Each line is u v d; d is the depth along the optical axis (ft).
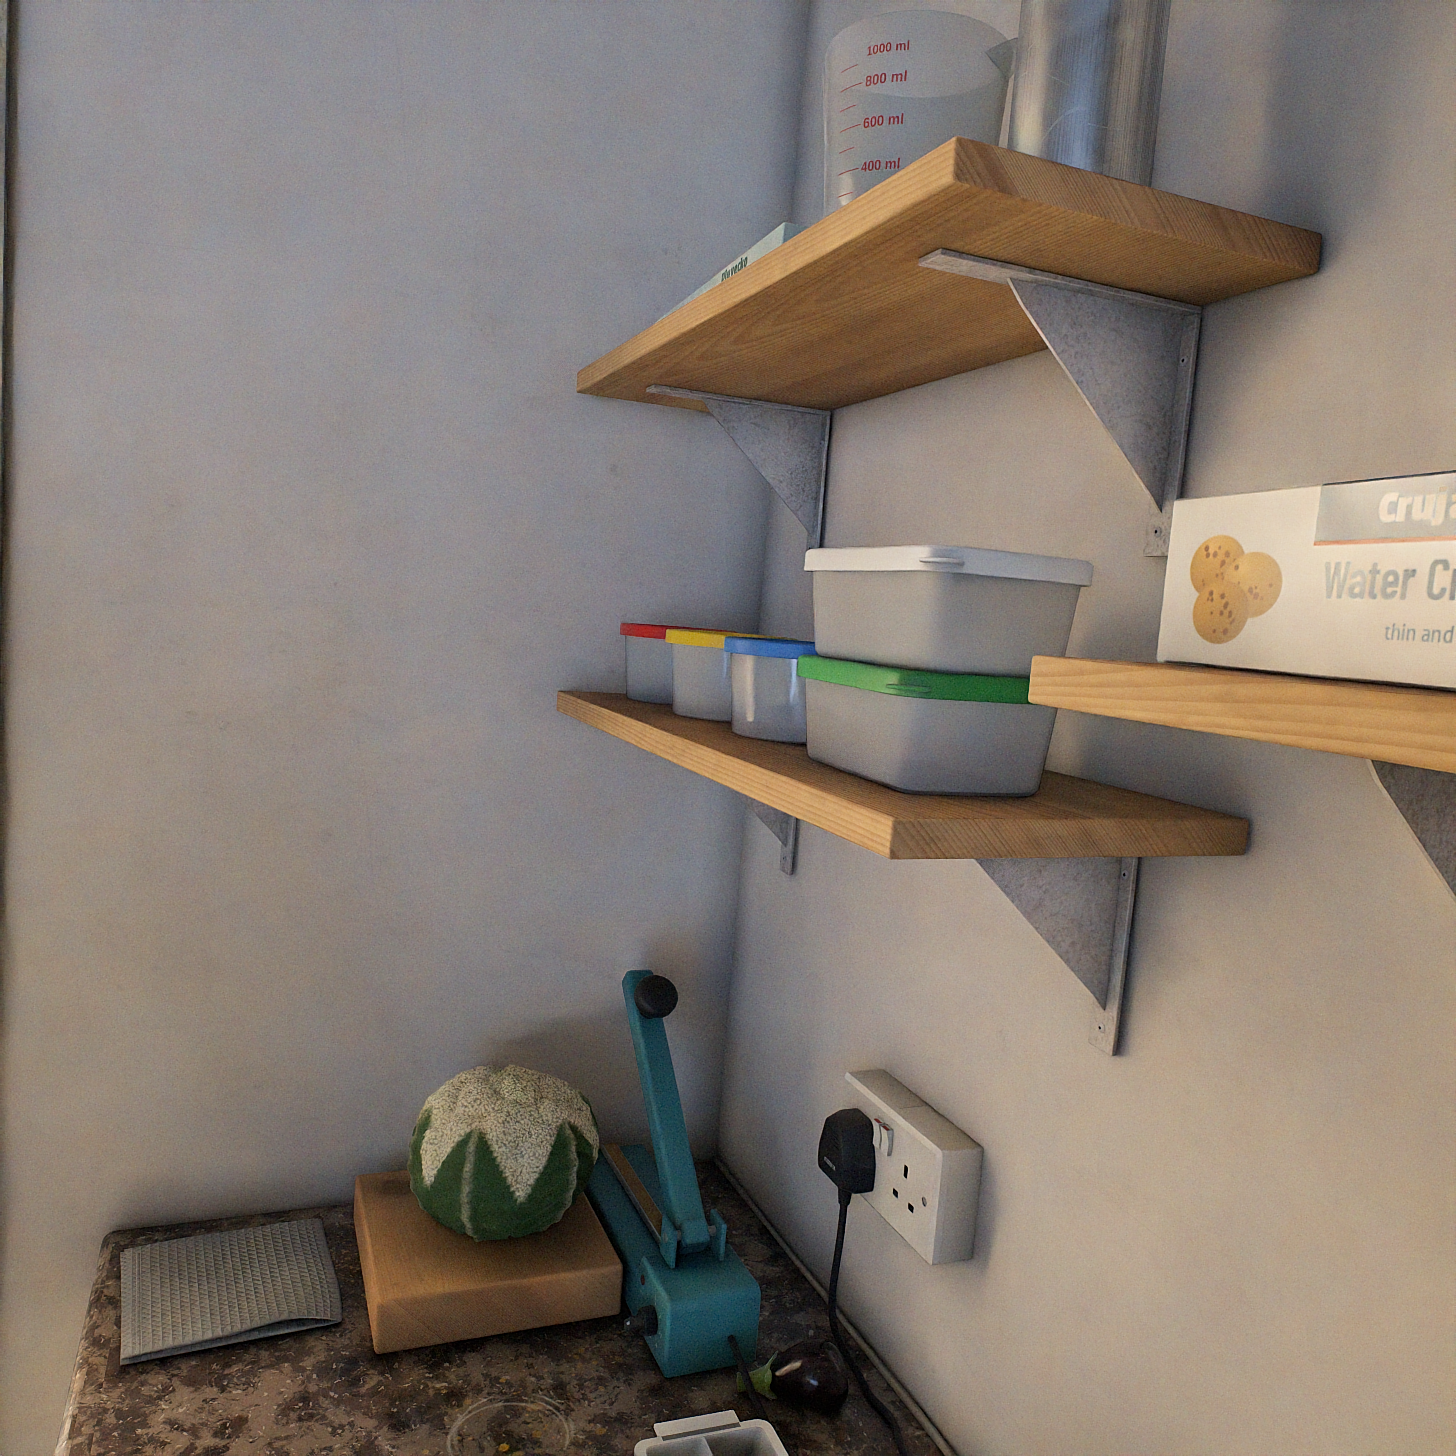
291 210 3.322
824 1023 3.484
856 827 1.847
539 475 3.680
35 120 3.068
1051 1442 2.469
